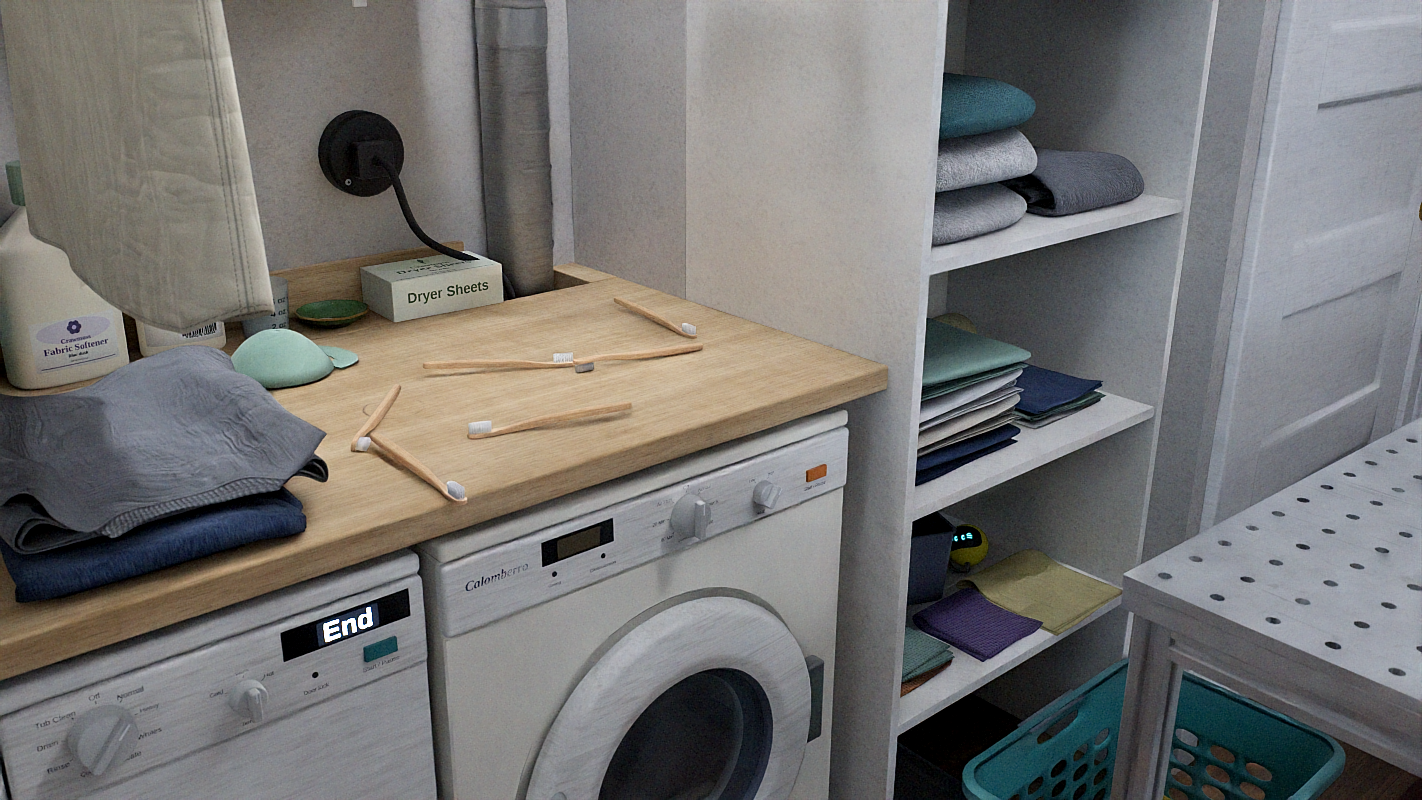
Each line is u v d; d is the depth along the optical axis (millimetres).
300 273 1795
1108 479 2180
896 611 1734
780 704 1634
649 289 1972
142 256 1012
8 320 1485
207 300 940
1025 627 2053
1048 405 1990
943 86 1668
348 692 1234
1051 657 2361
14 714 1024
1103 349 2130
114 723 1055
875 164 1585
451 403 1492
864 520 1742
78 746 1040
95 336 1545
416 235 1843
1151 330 2055
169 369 1308
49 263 1486
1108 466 2174
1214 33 1889
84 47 999
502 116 1872
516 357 1654
